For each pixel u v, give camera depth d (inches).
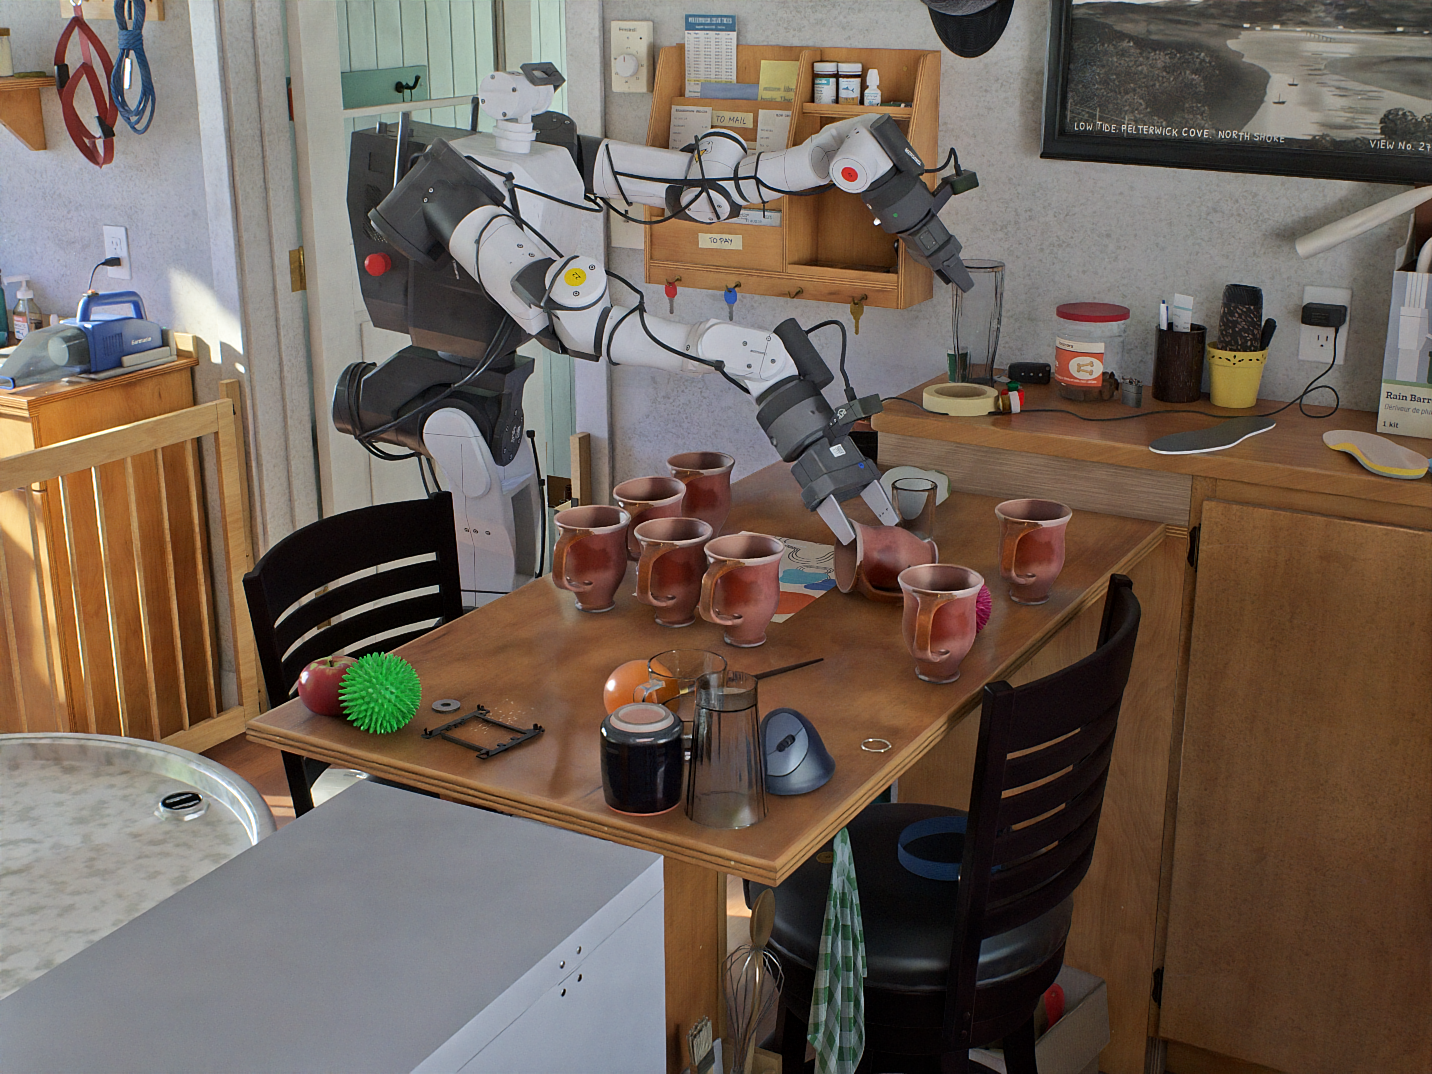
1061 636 105.78
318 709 74.91
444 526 99.69
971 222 116.54
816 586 90.84
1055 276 114.69
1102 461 100.74
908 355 121.34
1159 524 100.53
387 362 107.89
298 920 45.80
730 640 83.12
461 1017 41.64
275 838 50.02
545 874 48.05
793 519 101.53
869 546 88.18
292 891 47.21
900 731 74.10
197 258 151.92
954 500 104.95
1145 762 105.27
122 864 69.12
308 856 49.02
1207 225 109.04
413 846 49.56
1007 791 110.42
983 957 80.77
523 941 44.81
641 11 124.44
